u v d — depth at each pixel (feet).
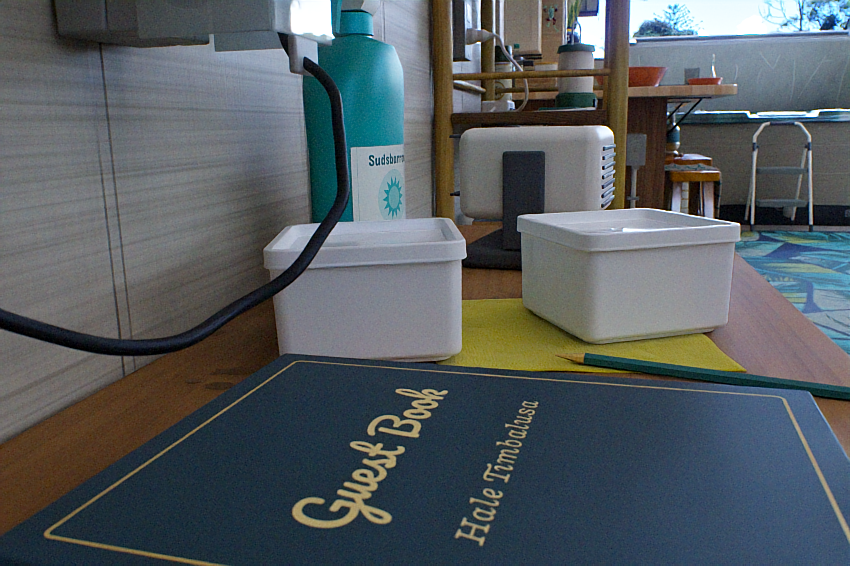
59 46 1.255
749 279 2.162
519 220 1.774
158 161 1.557
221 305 1.845
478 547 0.693
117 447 1.101
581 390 1.094
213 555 0.689
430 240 1.561
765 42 22.473
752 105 23.739
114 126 1.409
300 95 2.308
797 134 17.403
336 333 1.405
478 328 1.699
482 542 0.702
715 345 1.524
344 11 1.892
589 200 2.270
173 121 1.609
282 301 1.386
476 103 5.819
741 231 17.035
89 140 1.339
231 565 0.672
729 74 23.276
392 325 1.407
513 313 1.827
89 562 0.680
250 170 1.982
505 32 20.521
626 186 10.711
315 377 1.177
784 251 14.364
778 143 17.535
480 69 5.981
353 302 1.392
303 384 1.146
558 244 1.601
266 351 1.564
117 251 1.429
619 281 1.508
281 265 1.359
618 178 4.007
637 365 1.368
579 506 0.763
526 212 2.302
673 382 1.119
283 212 2.204
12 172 1.160
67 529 0.738
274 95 2.119
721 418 0.980
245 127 1.946
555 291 1.641
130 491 0.814
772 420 0.969
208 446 0.928
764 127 17.526
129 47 1.447
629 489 0.796
